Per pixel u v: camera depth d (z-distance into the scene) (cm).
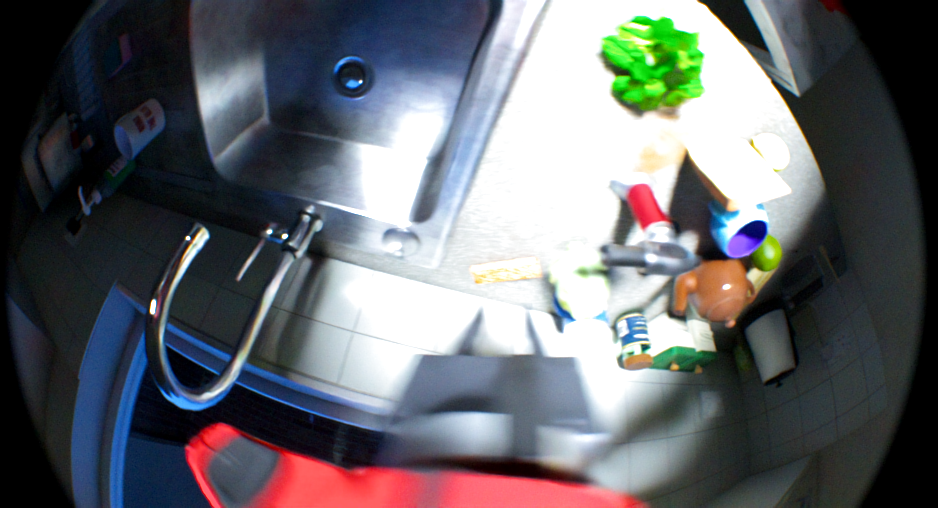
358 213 43.5
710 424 55.7
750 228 31.5
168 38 14.9
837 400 23.3
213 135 32.6
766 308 48.7
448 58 37.3
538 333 16.0
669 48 16.0
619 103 25.4
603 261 25.8
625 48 19.1
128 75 15.5
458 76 39.8
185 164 35.5
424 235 46.2
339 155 48.8
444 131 48.4
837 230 24.6
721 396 60.2
